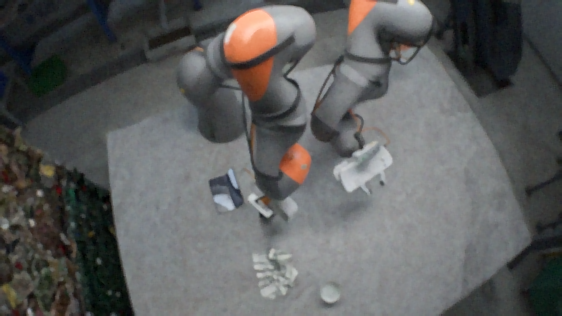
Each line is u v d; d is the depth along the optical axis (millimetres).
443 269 977
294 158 754
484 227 1039
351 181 841
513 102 2334
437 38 2613
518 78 2489
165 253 999
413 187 1114
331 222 1059
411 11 553
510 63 2240
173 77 2336
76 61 2484
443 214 1067
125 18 2728
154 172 1128
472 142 1204
